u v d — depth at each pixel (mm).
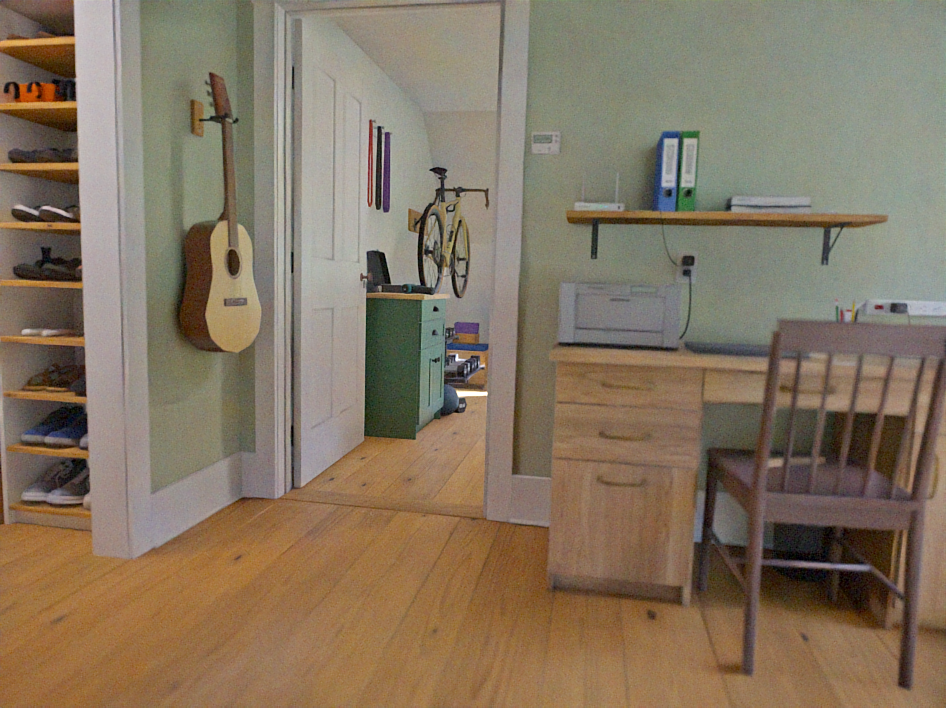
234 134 2575
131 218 2003
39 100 2207
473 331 6052
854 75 2169
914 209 2178
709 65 2248
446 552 2232
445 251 4910
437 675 1530
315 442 2984
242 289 2418
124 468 2060
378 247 4352
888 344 1433
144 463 2121
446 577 2042
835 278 2245
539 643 1682
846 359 1869
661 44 2270
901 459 1504
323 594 1905
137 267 2041
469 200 5876
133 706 1382
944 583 1742
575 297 1958
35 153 2262
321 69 2861
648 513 1869
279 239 2619
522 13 2326
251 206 2614
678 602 1926
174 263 2250
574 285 1954
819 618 1855
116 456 2061
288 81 2602
